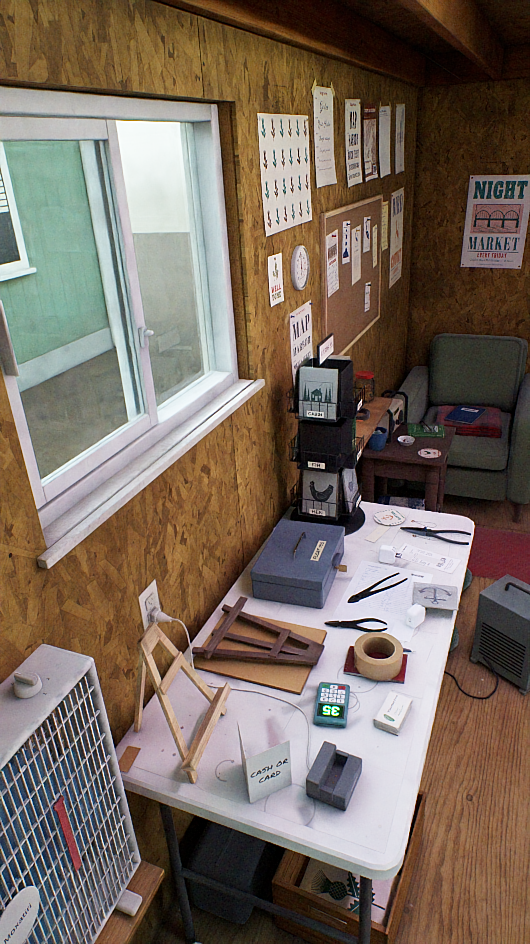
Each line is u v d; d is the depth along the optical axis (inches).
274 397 78.15
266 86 65.02
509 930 64.62
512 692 92.28
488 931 64.64
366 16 86.79
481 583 115.31
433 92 131.51
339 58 81.95
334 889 68.68
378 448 116.16
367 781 48.17
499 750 83.67
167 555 58.20
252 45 61.03
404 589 68.65
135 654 55.15
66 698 40.72
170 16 48.09
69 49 38.84
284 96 69.51
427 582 69.52
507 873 69.63
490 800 77.42
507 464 131.55
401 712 52.70
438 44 115.79
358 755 50.27
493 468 126.41
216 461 65.25
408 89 123.87
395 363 146.52
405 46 111.12
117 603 51.51
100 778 43.53
